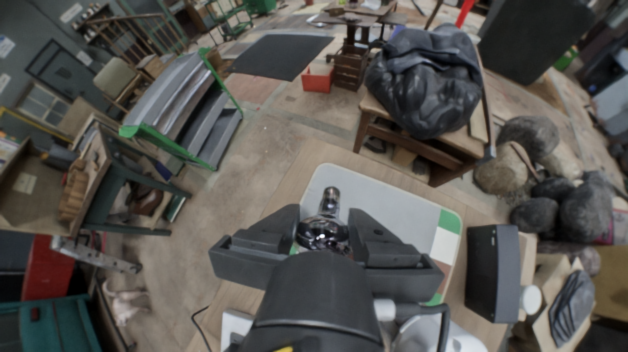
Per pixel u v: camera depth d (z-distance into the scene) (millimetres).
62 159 641
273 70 1763
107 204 677
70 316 662
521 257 128
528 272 319
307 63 1689
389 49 493
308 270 59
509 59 973
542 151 514
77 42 1320
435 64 384
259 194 1193
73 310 731
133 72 1478
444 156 565
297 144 1286
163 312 972
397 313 56
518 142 657
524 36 685
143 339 888
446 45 370
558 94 841
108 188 663
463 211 180
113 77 1297
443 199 193
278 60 1842
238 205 1196
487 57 1144
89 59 1674
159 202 1090
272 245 89
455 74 356
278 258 87
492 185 745
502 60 1041
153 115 687
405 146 671
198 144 1057
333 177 238
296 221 151
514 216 658
